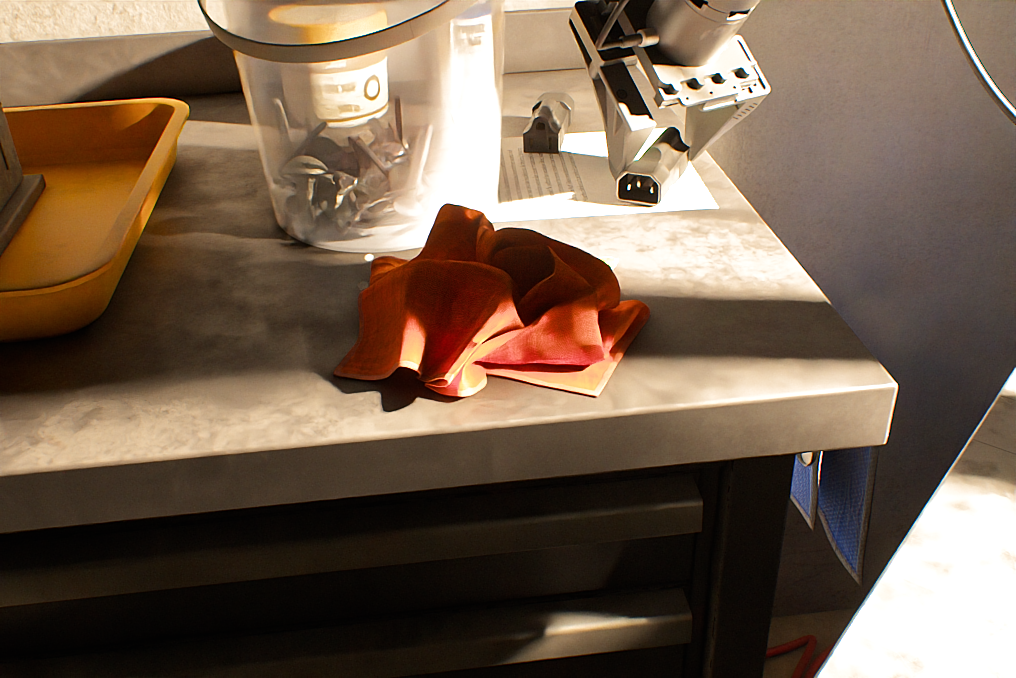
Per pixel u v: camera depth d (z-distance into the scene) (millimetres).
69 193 753
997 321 1239
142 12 934
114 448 482
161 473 480
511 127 857
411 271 536
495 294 523
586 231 673
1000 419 584
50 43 928
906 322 1224
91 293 566
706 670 670
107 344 567
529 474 507
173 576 542
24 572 531
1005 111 605
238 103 942
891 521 1401
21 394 525
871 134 1086
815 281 1177
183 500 490
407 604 609
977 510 517
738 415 503
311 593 595
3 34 930
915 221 1150
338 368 534
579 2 676
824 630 1453
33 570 532
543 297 536
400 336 519
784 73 1038
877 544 1422
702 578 632
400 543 550
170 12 937
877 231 1151
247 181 772
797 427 511
